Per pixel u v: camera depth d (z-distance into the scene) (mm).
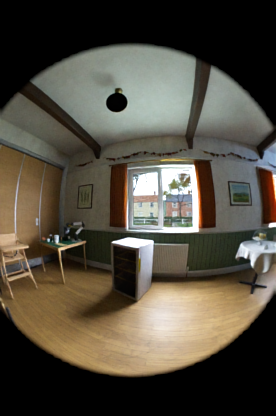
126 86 934
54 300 999
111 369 250
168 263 1870
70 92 873
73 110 1250
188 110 1255
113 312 1024
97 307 1083
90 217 2477
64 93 854
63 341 431
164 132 1965
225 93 640
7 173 1163
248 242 1214
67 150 2482
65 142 2119
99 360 329
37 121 1192
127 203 2270
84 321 794
